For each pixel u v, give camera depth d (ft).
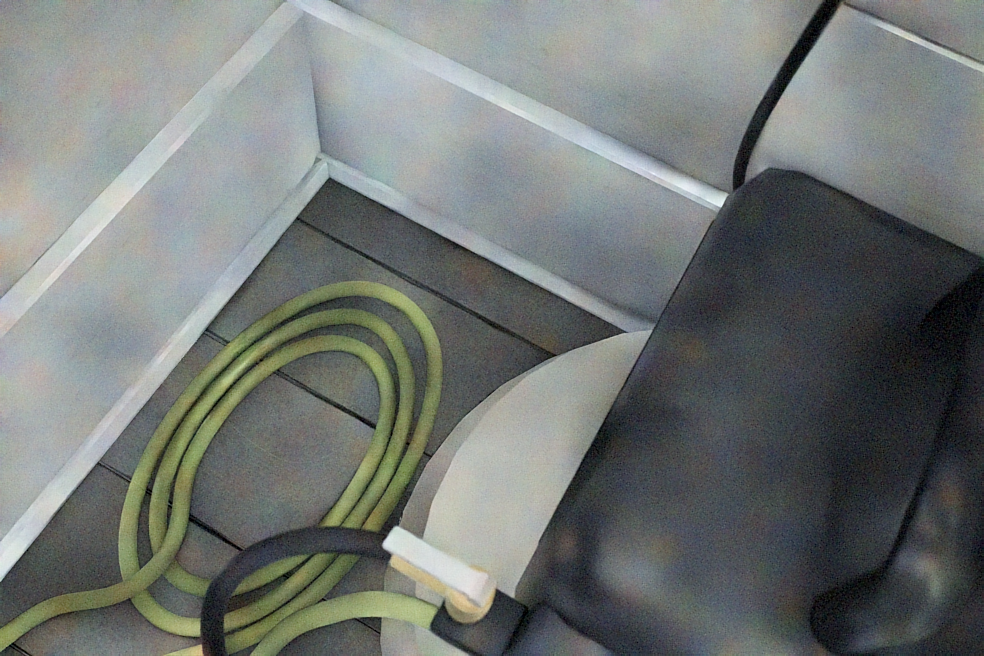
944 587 0.908
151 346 2.452
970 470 0.957
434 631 1.321
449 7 2.144
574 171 2.290
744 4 1.737
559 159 2.282
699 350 1.268
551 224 2.524
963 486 0.949
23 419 2.080
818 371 1.260
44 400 2.119
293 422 2.479
